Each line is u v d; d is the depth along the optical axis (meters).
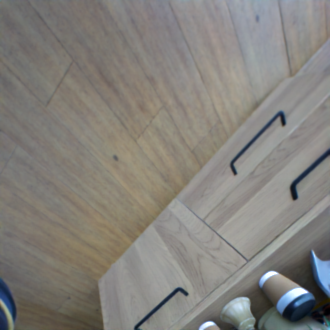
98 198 0.789
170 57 0.606
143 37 0.565
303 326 0.487
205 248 0.536
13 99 0.562
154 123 0.694
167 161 0.782
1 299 0.785
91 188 0.759
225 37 0.615
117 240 0.925
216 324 0.517
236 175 0.577
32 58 0.528
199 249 0.549
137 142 0.714
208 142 0.785
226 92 0.702
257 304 0.518
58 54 0.537
